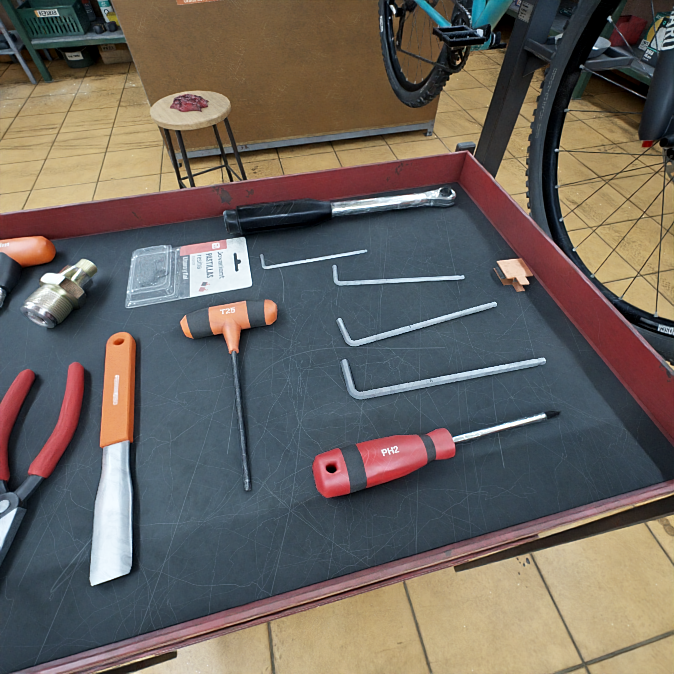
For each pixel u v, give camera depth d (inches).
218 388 12.27
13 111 101.45
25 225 16.33
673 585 35.29
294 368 12.72
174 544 9.51
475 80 112.74
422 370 12.64
